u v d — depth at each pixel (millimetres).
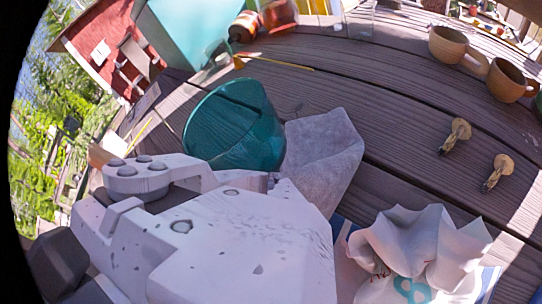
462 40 255
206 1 351
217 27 434
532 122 193
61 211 1149
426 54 311
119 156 376
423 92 266
